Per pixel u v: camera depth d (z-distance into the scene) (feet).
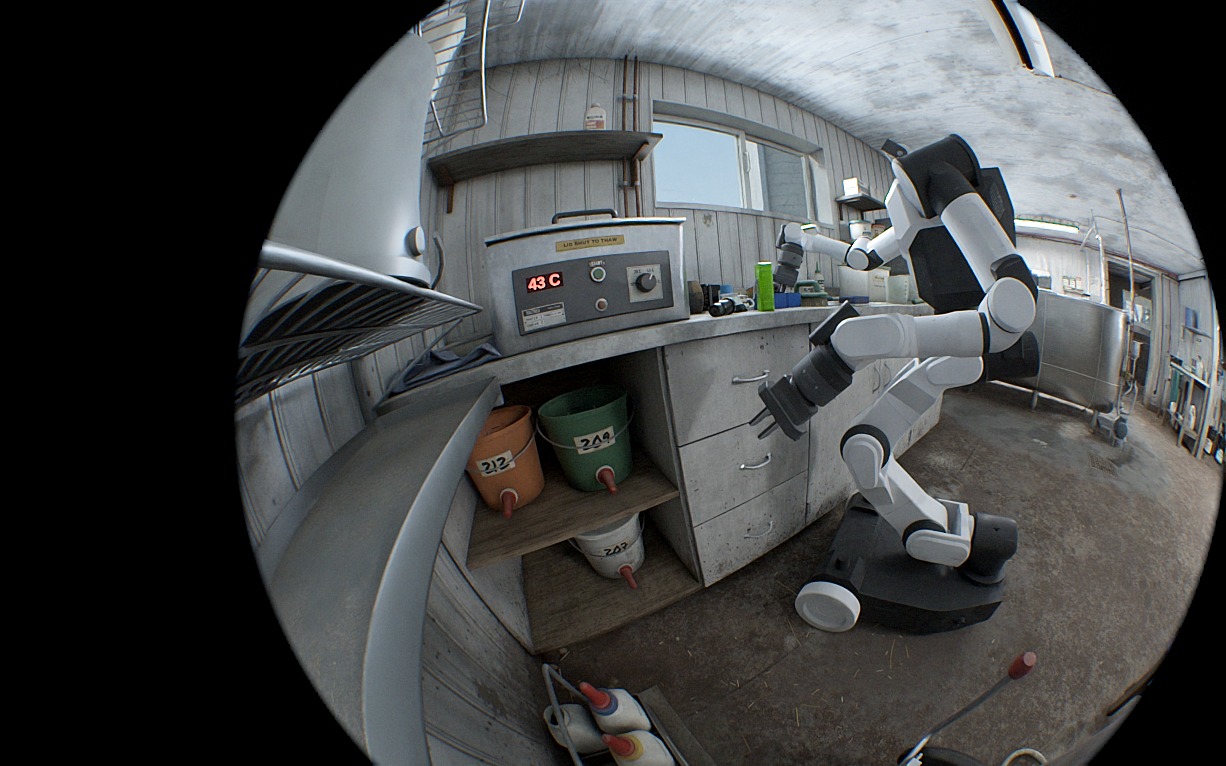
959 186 0.988
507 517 1.977
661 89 2.871
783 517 3.424
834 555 2.801
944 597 2.128
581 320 1.817
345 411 0.657
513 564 2.802
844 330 1.447
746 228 4.470
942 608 2.026
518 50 1.206
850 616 2.342
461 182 1.978
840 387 1.612
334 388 0.563
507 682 1.288
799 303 3.225
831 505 4.008
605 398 3.041
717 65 2.838
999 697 1.193
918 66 2.017
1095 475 3.277
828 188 5.200
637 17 1.402
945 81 2.119
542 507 2.362
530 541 1.942
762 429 2.858
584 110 2.474
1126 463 2.975
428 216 1.703
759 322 2.418
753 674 2.248
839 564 2.605
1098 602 1.254
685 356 2.226
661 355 2.181
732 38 2.131
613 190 3.185
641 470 2.917
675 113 3.382
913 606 2.154
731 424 2.633
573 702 1.821
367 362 0.909
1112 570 1.429
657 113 3.295
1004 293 0.943
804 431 1.815
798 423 1.776
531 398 3.329
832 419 3.474
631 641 2.618
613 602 2.757
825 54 2.373
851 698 1.836
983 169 1.141
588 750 1.152
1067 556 2.207
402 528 0.229
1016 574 2.439
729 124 3.927
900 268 6.010
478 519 2.131
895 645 2.247
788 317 2.580
